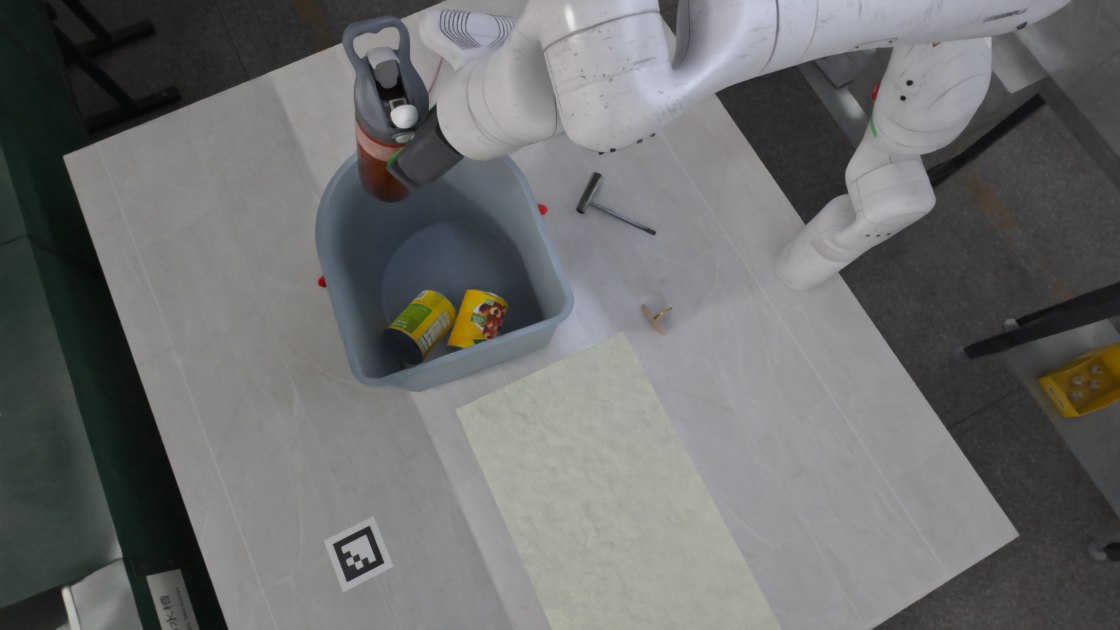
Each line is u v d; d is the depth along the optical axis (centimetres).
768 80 219.3
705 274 106.8
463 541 94.1
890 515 96.1
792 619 91.8
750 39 33.9
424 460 97.4
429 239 107.4
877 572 93.8
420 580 92.5
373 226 95.8
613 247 107.9
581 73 32.5
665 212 109.9
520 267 106.2
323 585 92.1
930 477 97.8
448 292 104.7
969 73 53.5
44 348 96.9
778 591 92.8
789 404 100.7
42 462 91.1
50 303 99.5
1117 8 106.6
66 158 111.1
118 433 101.7
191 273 105.4
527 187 81.7
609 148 35.1
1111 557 170.6
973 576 174.5
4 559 84.0
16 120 115.8
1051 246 203.1
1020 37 123.5
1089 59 114.0
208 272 105.5
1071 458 184.0
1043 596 173.3
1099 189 209.2
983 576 174.5
